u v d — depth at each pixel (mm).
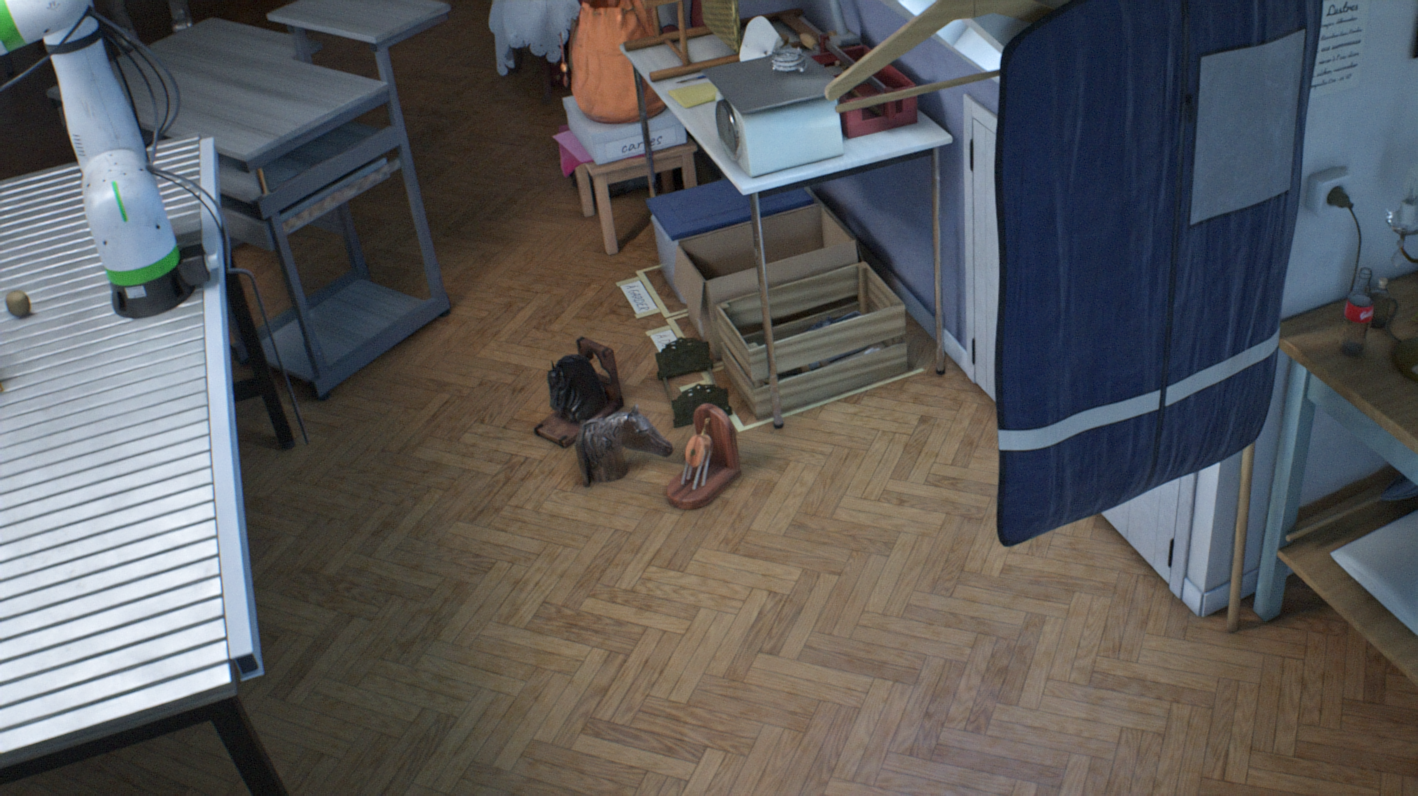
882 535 3053
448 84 5222
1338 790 2456
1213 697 2656
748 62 3146
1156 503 2876
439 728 2511
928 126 3281
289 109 3234
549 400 3453
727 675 2674
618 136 3937
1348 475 2918
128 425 1909
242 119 3182
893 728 2572
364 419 3351
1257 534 2826
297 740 2453
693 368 3569
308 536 2961
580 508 3095
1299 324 2503
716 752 2504
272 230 3157
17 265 2303
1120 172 1930
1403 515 2819
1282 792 2453
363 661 2646
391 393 3453
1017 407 2074
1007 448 2120
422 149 4714
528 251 4107
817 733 2555
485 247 4123
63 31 2058
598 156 3933
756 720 2576
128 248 2106
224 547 1698
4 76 5337
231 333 3667
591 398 3355
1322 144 2358
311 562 2888
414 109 5013
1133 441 2237
